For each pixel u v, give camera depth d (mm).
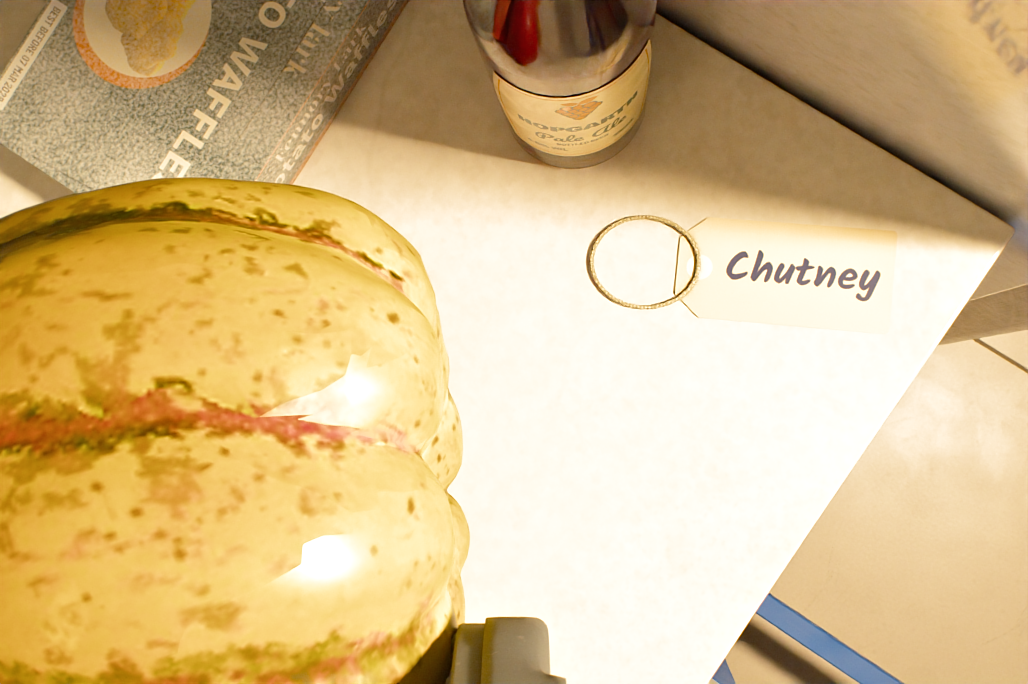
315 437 111
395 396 117
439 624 120
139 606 100
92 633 100
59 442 106
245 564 102
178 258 116
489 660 111
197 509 103
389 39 436
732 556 408
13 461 105
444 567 117
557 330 421
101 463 104
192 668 102
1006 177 376
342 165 435
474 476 420
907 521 1273
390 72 435
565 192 424
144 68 409
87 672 101
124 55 410
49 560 101
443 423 164
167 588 100
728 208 416
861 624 1272
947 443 1274
